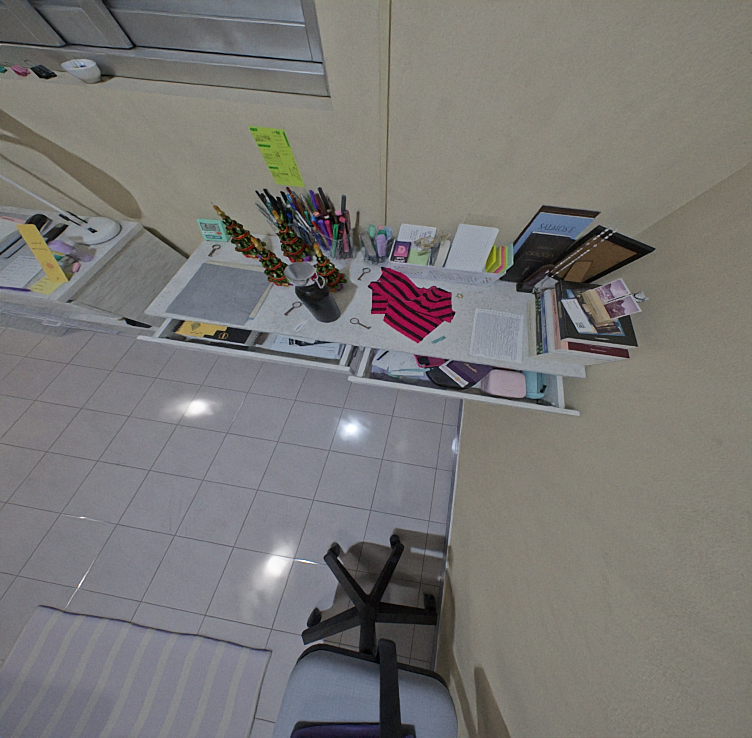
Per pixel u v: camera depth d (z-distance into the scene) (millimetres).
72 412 1110
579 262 480
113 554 892
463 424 1059
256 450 1055
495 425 778
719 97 254
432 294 528
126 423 1094
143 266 667
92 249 581
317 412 1132
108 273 594
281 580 869
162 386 1172
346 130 344
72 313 900
